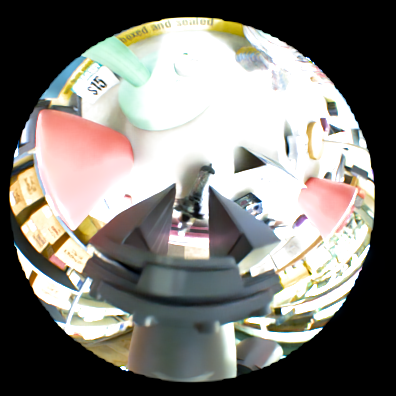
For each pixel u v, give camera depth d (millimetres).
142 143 78
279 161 72
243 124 61
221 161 85
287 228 114
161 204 54
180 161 89
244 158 80
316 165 52
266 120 51
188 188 105
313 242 204
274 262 545
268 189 95
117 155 56
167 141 78
